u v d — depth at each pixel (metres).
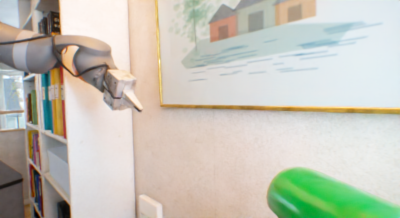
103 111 0.995
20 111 2.567
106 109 1.004
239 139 0.649
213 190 0.734
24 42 0.687
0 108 4.954
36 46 0.695
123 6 1.049
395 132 0.404
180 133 0.840
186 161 0.823
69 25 0.893
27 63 0.701
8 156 2.504
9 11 3.169
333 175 0.479
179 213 0.870
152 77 0.954
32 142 1.621
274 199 0.382
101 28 0.981
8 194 1.639
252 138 0.618
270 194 0.396
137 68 1.039
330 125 0.478
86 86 0.943
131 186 1.099
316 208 0.302
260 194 0.609
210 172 0.739
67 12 0.887
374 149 0.427
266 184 0.594
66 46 0.731
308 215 0.307
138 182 1.089
